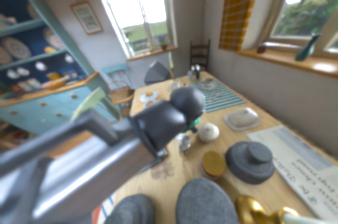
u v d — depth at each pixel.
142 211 0.243
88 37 1.237
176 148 0.436
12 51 1.125
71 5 1.015
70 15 1.073
